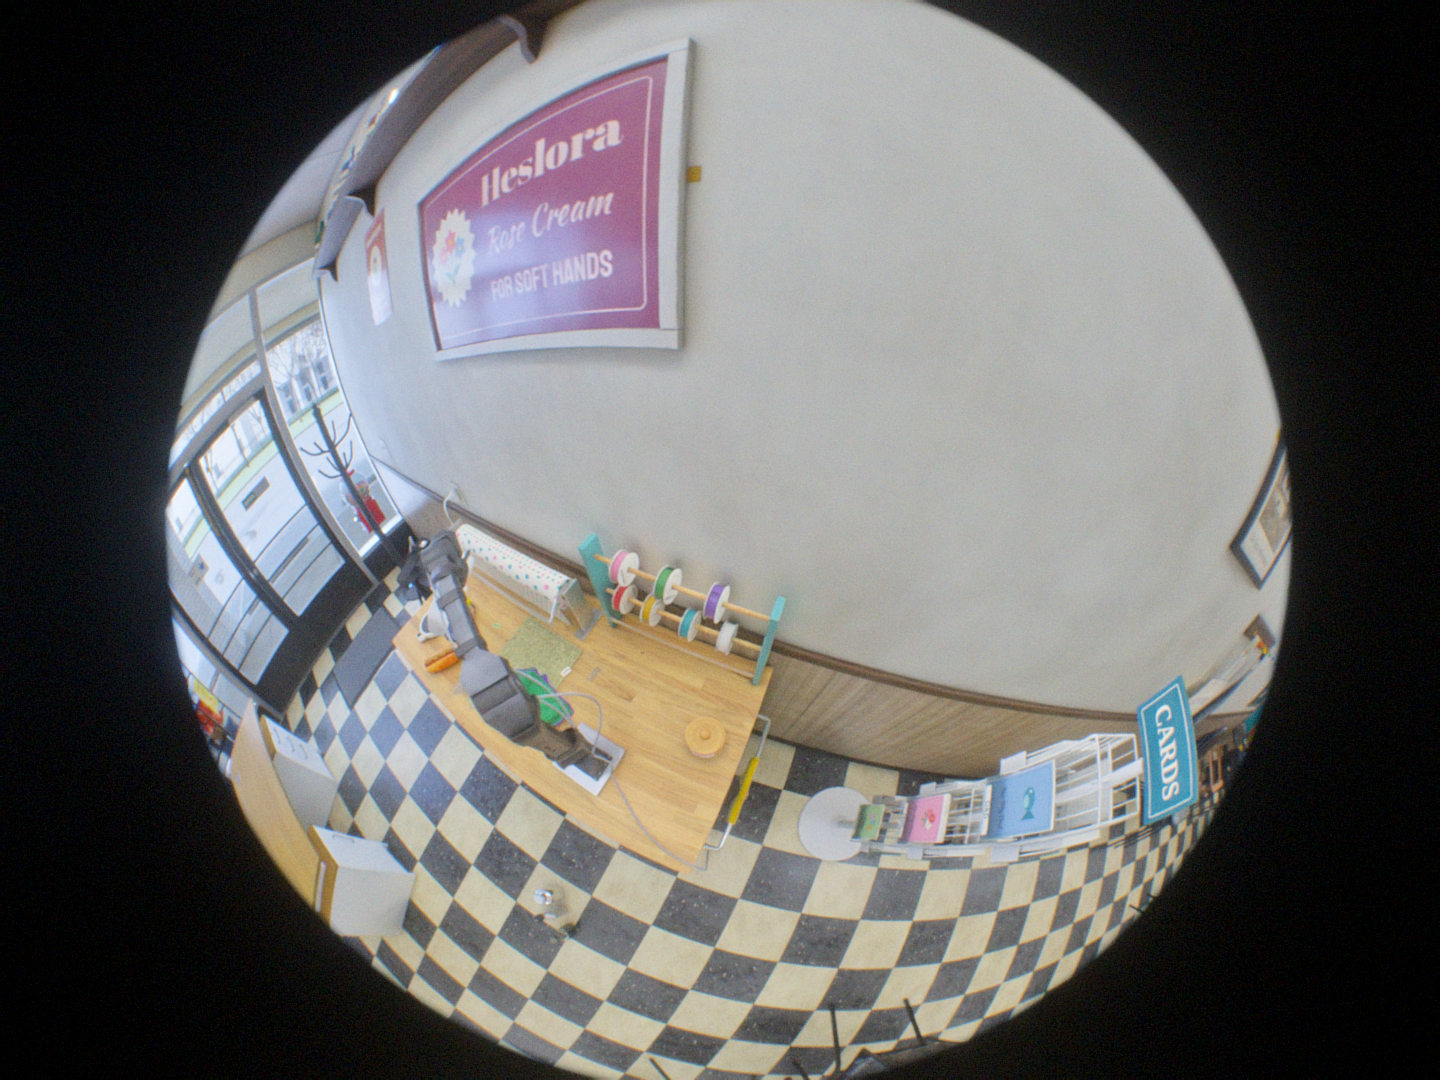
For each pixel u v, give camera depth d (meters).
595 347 0.463
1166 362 0.116
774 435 0.461
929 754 1.035
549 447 0.663
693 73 0.127
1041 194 0.110
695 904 0.824
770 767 1.367
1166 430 0.161
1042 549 0.380
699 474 0.560
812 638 0.750
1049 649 0.484
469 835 0.841
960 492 0.397
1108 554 0.314
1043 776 0.263
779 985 0.452
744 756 1.409
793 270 0.305
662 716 0.771
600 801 0.583
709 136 0.204
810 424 0.430
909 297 0.276
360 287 0.506
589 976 0.406
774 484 0.516
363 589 1.740
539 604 0.937
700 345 0.410
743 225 0.283
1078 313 0.178
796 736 1.309
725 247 0.309
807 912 0.782
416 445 1.005
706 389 0.452
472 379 0.614
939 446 0.373
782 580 0.655
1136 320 0.124
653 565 0.795
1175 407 0.134
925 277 0.253
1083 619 0.403
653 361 0.449
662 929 0.703
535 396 0.578
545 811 1.072
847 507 0.491
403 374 0.727
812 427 0.432
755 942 0.667
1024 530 0.380
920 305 0.277
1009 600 0.464
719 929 0.724
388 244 0.367
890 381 0.350
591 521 0.780
